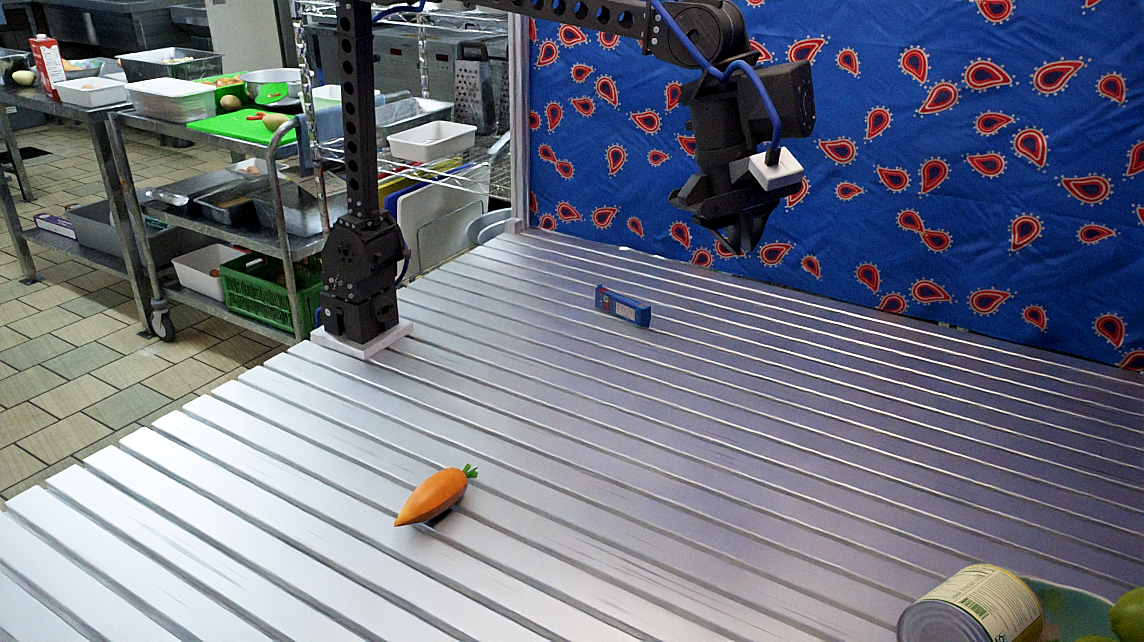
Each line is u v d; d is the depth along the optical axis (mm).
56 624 750
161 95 2525
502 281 1441
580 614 765
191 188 2674
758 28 1277
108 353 2863
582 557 832
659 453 991
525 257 1552
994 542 866
